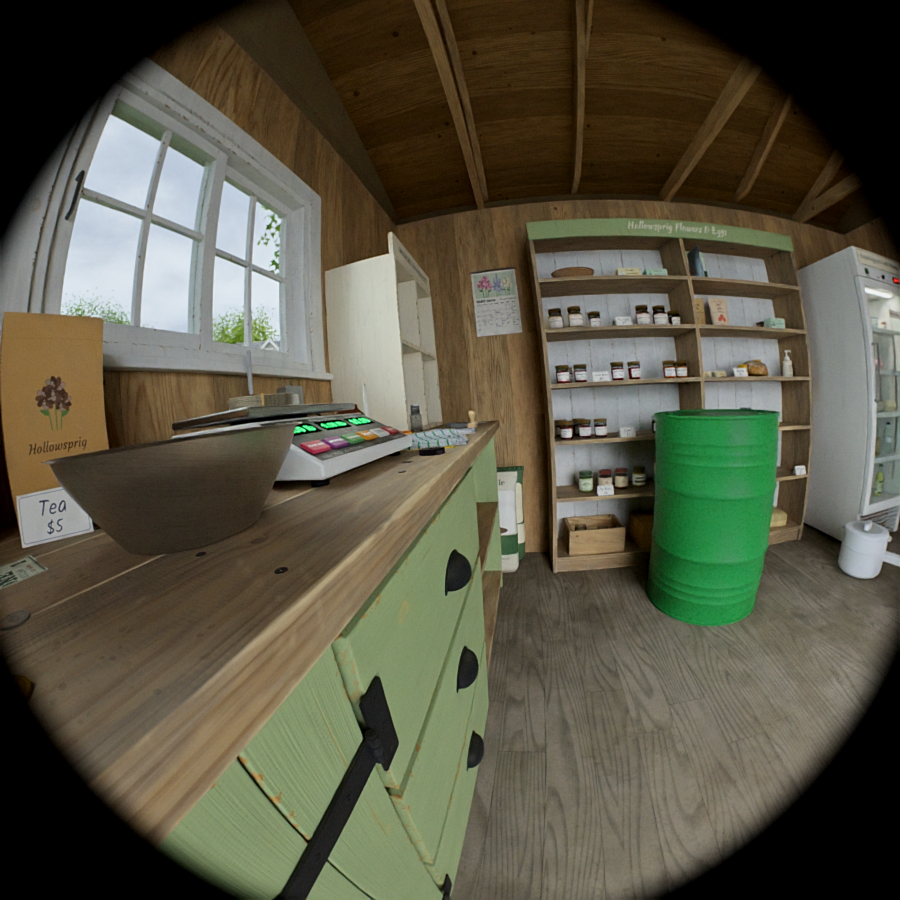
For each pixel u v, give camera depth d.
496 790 0.592
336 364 1.189
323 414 1.156
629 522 1.919
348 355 1.174
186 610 0.116
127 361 0.419
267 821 0.078
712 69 0.677
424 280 1.498
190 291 0.634
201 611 0.117
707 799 0.383
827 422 1.288
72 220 0.271
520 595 1.600
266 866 0.062
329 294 1.158
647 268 1.678
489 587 1.529
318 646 0.139
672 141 1.210
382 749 0.176
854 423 1.051
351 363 1.175
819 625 0.735
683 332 1.560
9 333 0.159
